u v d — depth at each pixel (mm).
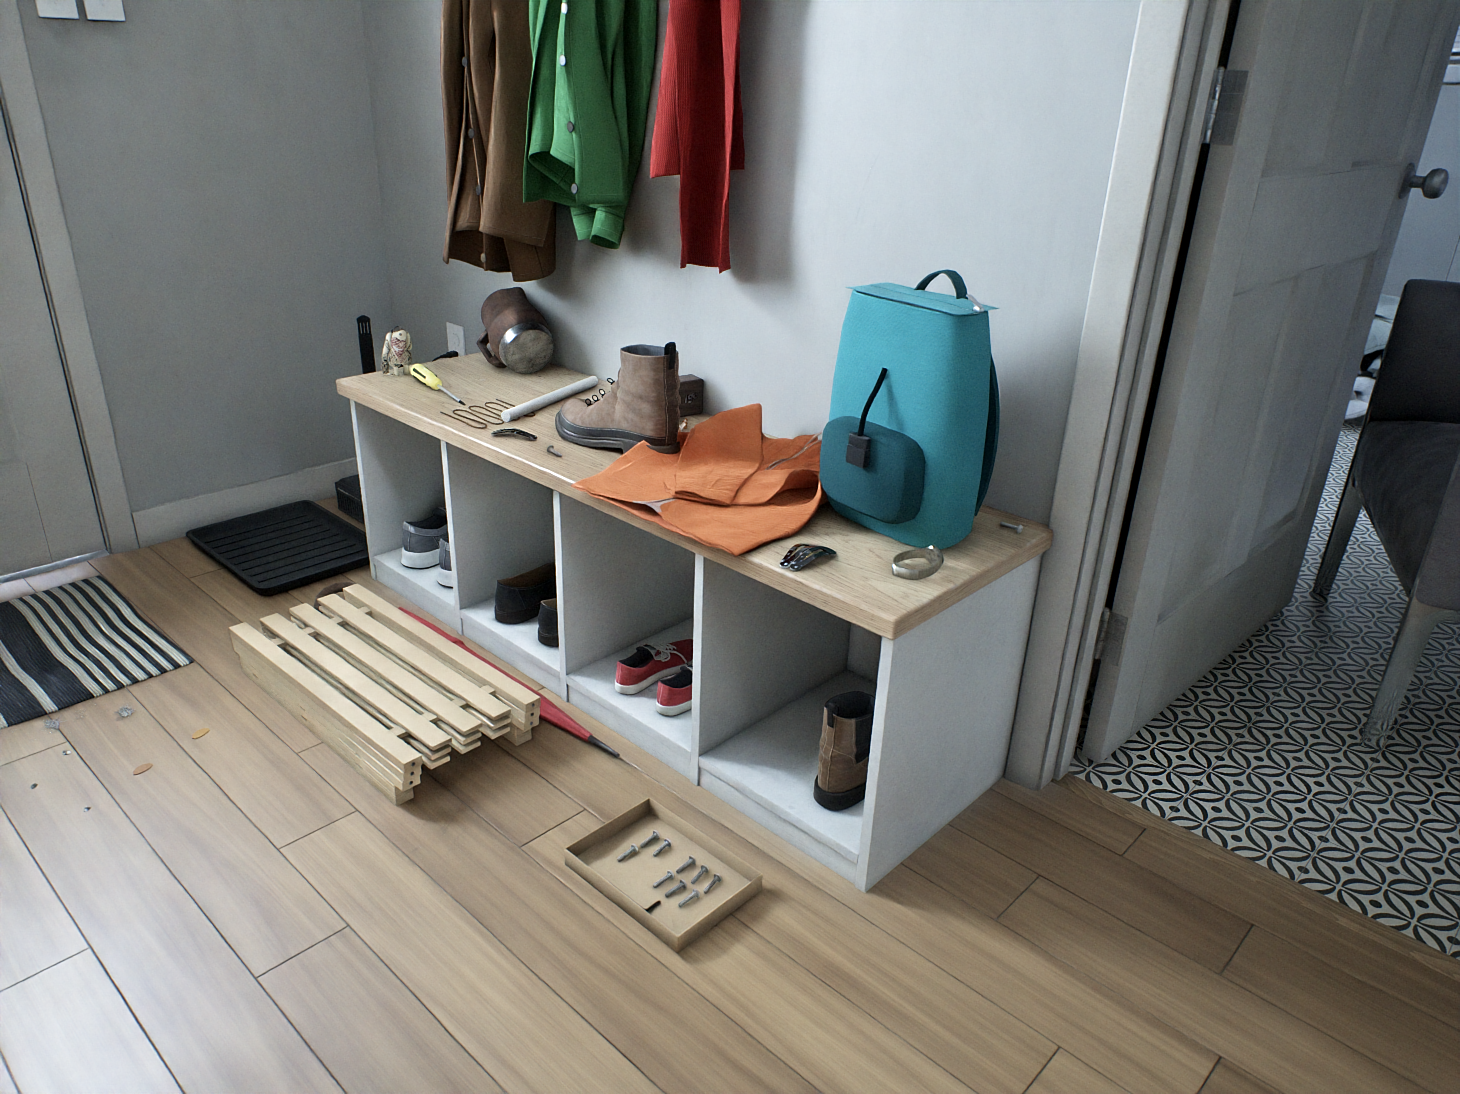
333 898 1457
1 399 2169
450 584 2177
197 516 2520
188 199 2301
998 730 1679
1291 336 1768
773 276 1812
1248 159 1406
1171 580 1751
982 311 1348
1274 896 1523
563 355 2285
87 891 1454
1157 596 1712
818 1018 1301
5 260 2093
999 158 1468
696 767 1696
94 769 1698
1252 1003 1344
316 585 2305
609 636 1946
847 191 1658
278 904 1444
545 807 1649
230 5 2243
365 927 1411
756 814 1628
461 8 1944
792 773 1652
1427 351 2122
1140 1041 1285
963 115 1486
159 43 2169
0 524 2232
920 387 1394
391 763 1615
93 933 1386
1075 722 1719
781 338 1839
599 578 1878
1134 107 1312
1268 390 1788
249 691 1918
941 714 1500
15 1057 1213
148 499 2438
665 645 1903
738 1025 1289
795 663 1809
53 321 2187
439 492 2386
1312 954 1424
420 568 2255
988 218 1505
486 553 2106
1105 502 1540
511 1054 1239
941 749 1539
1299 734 1904
